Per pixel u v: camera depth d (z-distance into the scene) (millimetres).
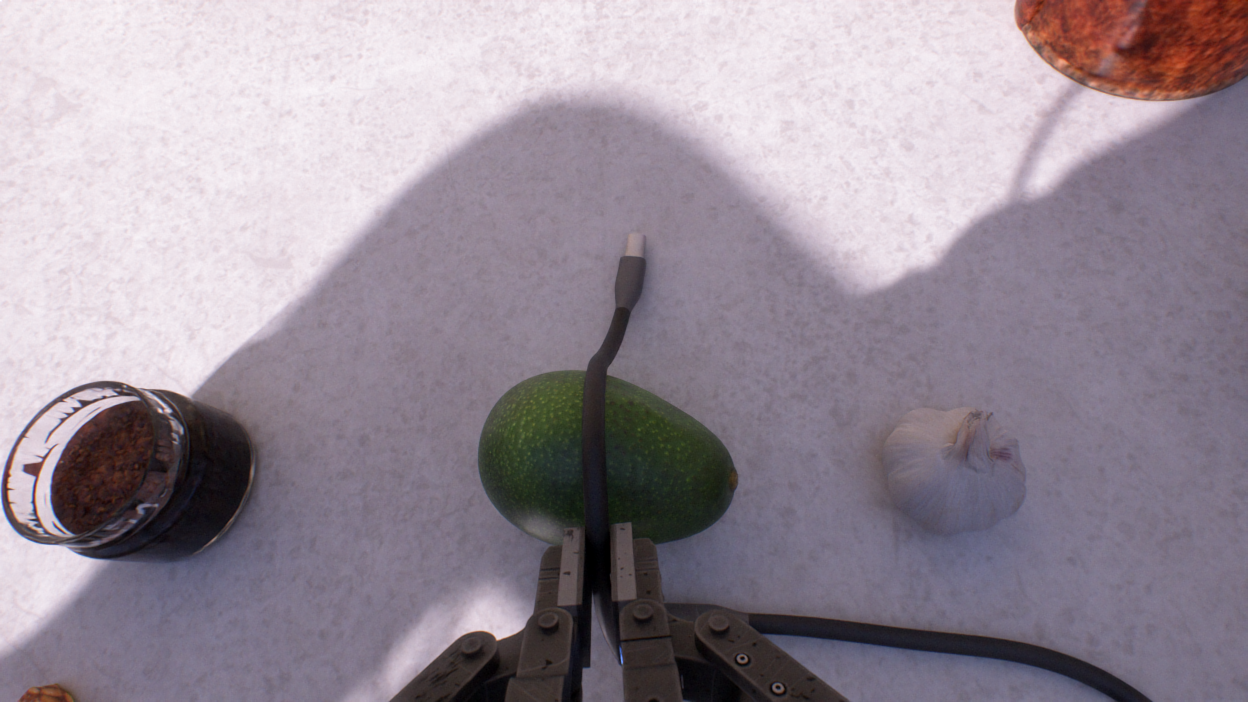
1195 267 282
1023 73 329
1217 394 262
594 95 358
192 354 329
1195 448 256
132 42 422
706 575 261
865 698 239
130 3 437
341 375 315
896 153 321
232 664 271
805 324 295
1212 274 280
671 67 359
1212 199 293
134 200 372
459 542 278
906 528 258
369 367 314
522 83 368
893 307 293
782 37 357
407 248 337
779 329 295
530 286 320
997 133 318
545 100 361
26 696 263
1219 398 262
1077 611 241
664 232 321
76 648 282
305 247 345
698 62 358
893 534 258
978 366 278
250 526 292
